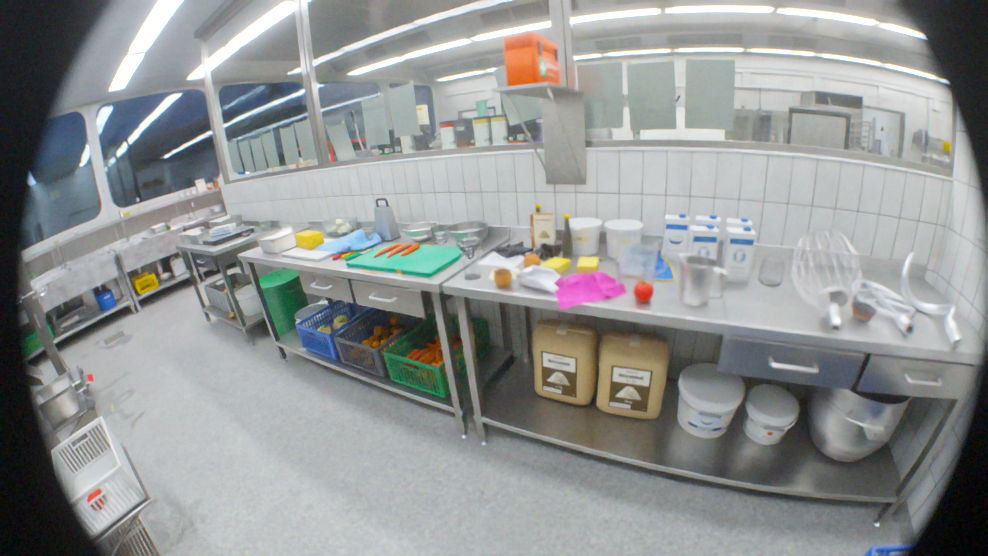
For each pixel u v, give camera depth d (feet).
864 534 3.035
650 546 3.860
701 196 4.698
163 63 9.977
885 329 2.617
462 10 15.018
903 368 2.394
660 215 5.069
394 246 5.980
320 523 4.425
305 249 6.647
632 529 4.124
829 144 10.376
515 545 4.113
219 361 8.547
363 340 7.799
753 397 4.433
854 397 3.175
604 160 5.128
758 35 17.377
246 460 5.458
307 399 7.064
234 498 4.680
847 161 3.568
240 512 4.451
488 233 6.459
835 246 4.030
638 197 5.115
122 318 11.818
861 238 3.804
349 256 5.910
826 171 3.768
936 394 2.233
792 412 4.031
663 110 4.740
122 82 9.675
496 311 7.179
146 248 12.342
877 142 22.220
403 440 5.955
